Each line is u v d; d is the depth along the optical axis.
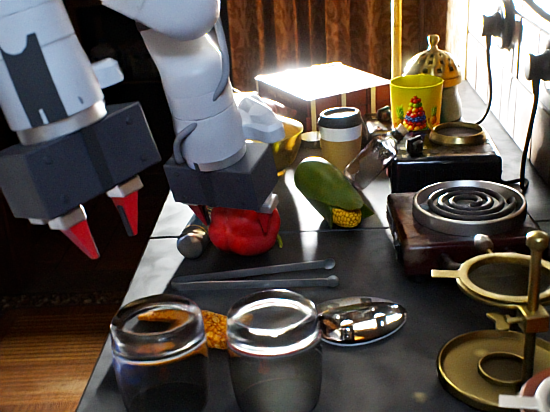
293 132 1.156
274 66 2.416
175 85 0.782
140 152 0.624
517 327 0.774
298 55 2.294
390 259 0.923
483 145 1.072
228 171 0.834
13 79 0.560
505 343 0.741
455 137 1.075
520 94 1.212
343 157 1.118
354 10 2.327
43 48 0.559
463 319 0.793
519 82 1.226
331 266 0.912
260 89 1.529
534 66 0.998
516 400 0.520
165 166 0.868
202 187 0.860
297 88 1.442
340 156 1.117
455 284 0.859
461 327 0.780
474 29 1.541
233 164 0.842
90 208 3.497
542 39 1.086
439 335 0.769
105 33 5.542
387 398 0.684
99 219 3.373
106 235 3.216
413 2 2.340
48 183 0.569
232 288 0.878
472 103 1.485
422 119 1.165
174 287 0.884
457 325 0.784
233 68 2.381
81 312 2.638
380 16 2.292
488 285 0.663
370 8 2.243
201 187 0.865
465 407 0.667
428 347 0.752
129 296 0.884
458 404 0.671
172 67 0.780
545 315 0.609
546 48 1.026
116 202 0.649
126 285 2.803
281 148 1.144
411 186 1.056
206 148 0.818
